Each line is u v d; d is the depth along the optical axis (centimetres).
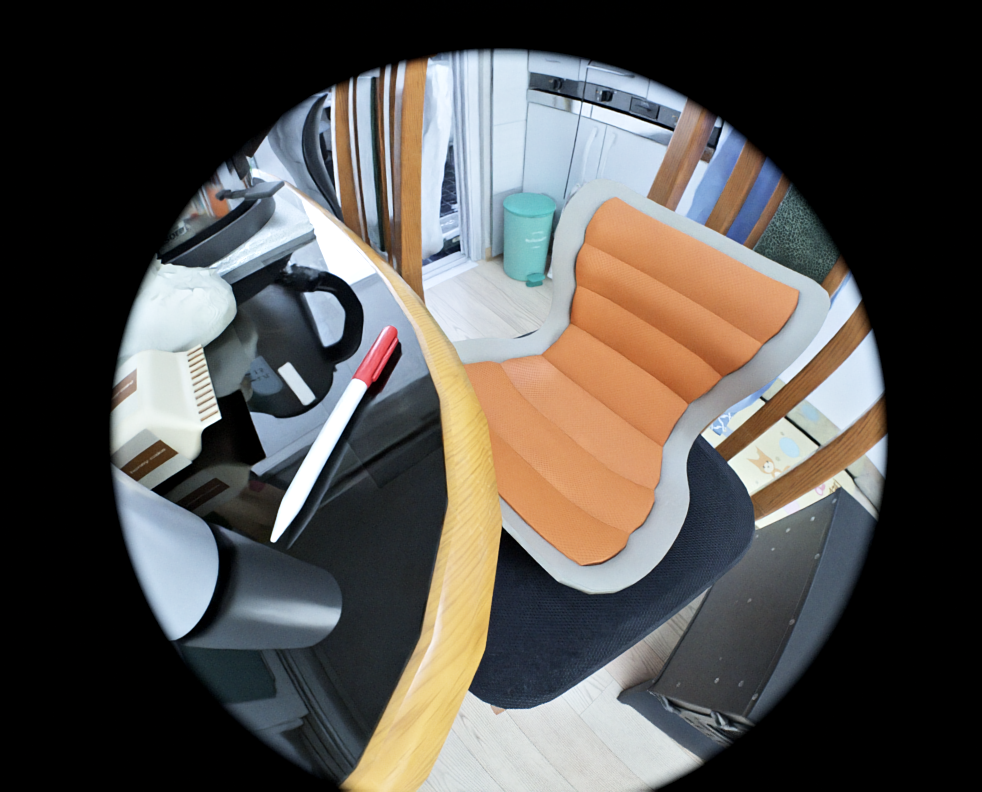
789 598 42.9
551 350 47.2
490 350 46.4
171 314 18.5
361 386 18.8
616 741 63.4
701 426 37.2
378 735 11.8
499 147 111.1
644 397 41.8
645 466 39.2
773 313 29.0
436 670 13.3
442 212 172.0
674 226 34.8
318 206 33.7
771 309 29.2
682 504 33.6
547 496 33.1
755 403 108.2
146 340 17.7
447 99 45.5
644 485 37.6
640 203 36.1
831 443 30.0
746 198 31.2
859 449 27.4
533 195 122.1
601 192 36.7
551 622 31.6
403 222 50.0
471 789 58.3
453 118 102.8
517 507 29.5
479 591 16.0
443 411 19.7
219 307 20.9
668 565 32.9
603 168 96.9
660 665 71.3
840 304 69.6
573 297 43.7
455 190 186.8
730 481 36.7
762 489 38.2
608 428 43.2
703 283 33.2
